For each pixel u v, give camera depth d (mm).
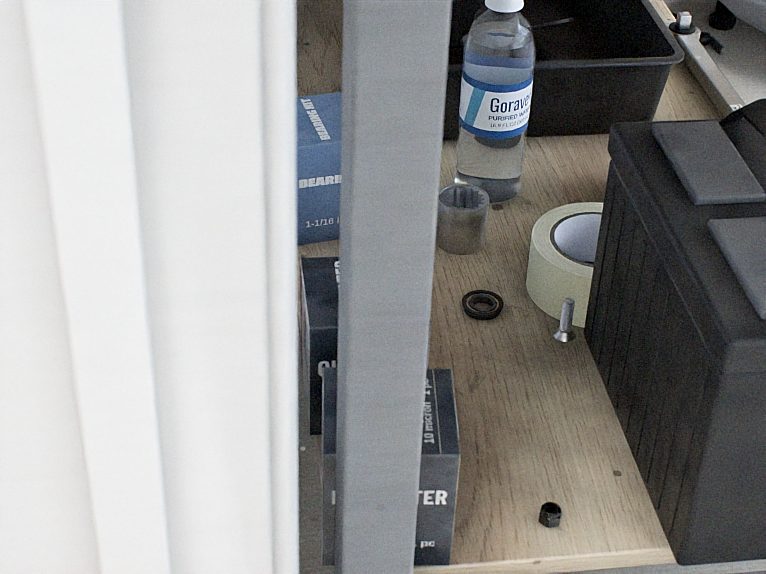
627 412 989
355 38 614
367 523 801
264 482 569
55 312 503
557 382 1056
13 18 433
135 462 536
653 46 1374
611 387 1029
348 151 661
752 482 863
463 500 950
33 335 508
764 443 844
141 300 490
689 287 846
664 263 897
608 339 1030
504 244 1205
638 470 980
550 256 1105
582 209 1163
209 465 559
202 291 506
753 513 881
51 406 529
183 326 514
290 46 466
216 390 535
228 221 489
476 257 1188
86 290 484
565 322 1091
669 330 893
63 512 563
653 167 940
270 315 525
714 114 1408
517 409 1029
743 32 2132
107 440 527
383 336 718
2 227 478
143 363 507
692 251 859
